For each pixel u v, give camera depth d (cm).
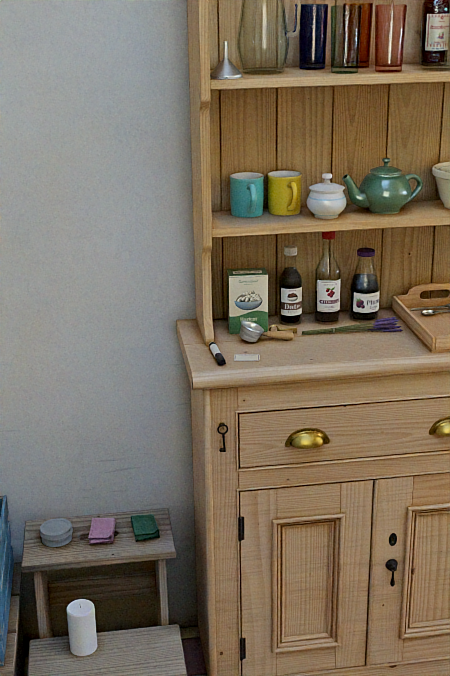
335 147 235.7
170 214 237.8
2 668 222.8
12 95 222.4
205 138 213.0
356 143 236.1
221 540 234.1
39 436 253.9
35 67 221.0
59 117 225.7
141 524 250.0
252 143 232.4
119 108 227.0
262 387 221.1
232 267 242.8
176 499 266.7
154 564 273.2
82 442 256.4
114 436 257.1
